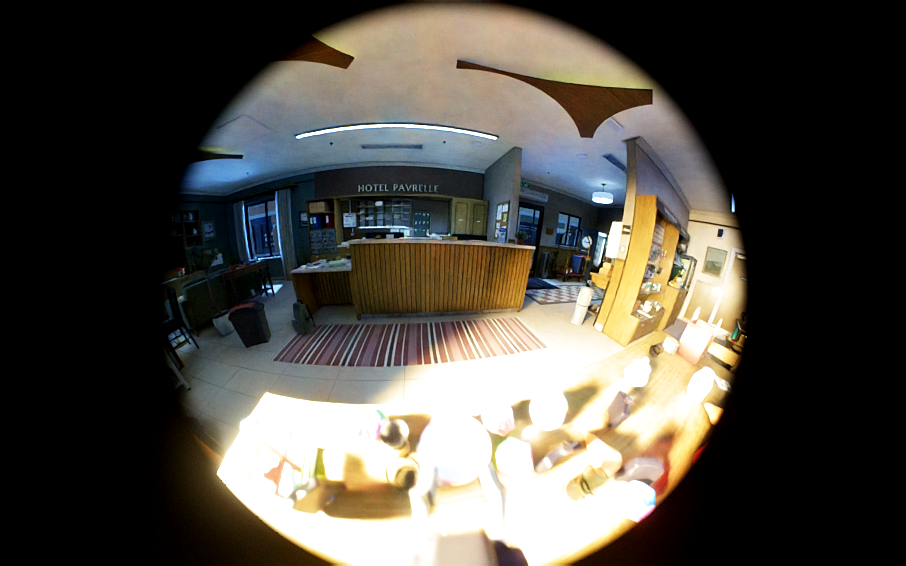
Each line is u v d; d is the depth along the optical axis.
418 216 3.893
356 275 1.934
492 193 3.481
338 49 0.454
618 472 0.161
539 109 1.293
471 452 0.262
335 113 1.308
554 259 4.955
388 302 2.157
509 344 1.855
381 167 3.312
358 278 1.952
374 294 2.066
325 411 0.333
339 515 0.128
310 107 1.041
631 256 1.578
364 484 0.199
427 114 1.644
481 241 2.116
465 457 0.252
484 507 0.179
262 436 0.119
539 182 4.023
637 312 1.690
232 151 1.040
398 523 0.142
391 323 2.161
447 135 2.217
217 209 2.098
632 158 1.220
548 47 0.467
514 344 1.855
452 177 3.720
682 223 1.857
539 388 0.462
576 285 4.549
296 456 0.168
